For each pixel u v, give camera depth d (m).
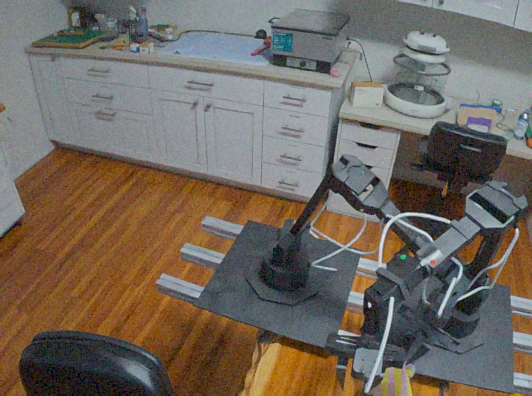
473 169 1.833
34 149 3.011
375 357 0.636
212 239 2.442
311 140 2.373
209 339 1.887
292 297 1.086
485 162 1.793
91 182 2.865
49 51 2.581
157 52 2.422
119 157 3.090
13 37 2.515
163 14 2.873
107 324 1.917
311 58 2.135
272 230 1.312
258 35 2.656
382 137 2.263
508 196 0.746
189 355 1.811
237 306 1.067
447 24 2.290
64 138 3.061
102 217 2.562
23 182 2.841
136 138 2.817
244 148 2.568
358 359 0.634
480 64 2.352
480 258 0.878
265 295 1.089
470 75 2.417
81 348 0.827
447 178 2.059
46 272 2.158
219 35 2.633
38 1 2.626
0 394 1.529
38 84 2.826
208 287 1.115
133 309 2.003
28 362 0.806
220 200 2.745
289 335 0.999
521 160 2.597
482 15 1.857
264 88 2.279
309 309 1.065
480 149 1.731
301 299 1.081
